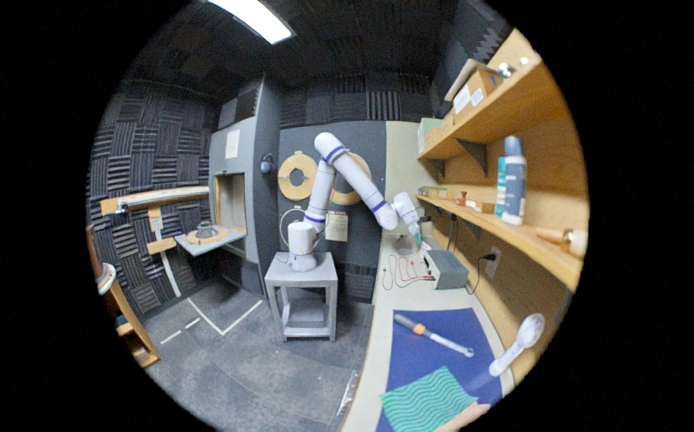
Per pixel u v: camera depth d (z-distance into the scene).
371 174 1.308
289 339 0.978
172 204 0.987
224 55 0.616
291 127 1.454
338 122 1.318
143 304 0.403
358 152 1.311
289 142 1.486
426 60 0.770
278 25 0.477
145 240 0.637
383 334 0.355
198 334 0.678
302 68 1.086
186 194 1.108
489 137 0.360
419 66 0.881
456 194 0.802
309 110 1.364
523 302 0.144
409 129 1.152
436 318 0.376
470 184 0.623
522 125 0.169
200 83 0.844
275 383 0.524
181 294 0.970
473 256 0.533
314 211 1.074
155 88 0.387
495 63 0.169
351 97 1.241
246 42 0.580
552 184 0.102
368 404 0.133
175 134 0.884
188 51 0.332
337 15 0.449
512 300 0.198
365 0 0.296
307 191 1.474
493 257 0.356
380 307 0.479
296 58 0.912
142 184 0.602
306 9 0.380
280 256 1.128
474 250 0.534
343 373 0.685
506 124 0.221
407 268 0.742
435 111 0.994
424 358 0.236
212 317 0.956
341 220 1.444
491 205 0.346
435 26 0.361
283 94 1.413
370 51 0.826
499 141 0.340
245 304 1.294
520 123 0.169
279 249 1.689
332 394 0.497
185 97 0.827
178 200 1.067
